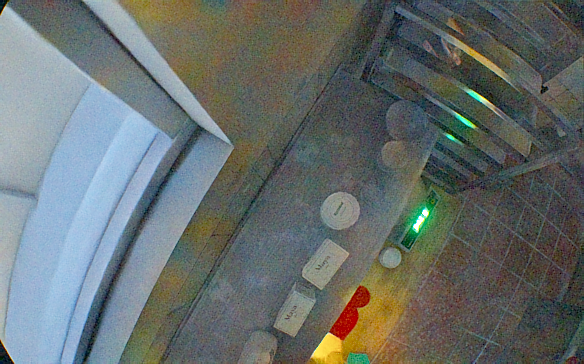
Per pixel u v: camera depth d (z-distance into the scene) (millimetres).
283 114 577
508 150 851
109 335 387
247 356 581
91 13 162
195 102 281
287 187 779
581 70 1244
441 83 908
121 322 392
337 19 527
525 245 2091
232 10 230
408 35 939
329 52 623
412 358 1966
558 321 1374
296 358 706
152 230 417
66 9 136
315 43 498
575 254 2053
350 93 820
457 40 571
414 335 2000
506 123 887
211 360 703
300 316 604
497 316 1997
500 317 1994
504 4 814
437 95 904
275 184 781
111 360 378
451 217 1276
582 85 1330
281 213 769
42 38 131
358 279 740
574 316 1238
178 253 439
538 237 2098
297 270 746
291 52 422
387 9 610
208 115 310
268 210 770
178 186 428
